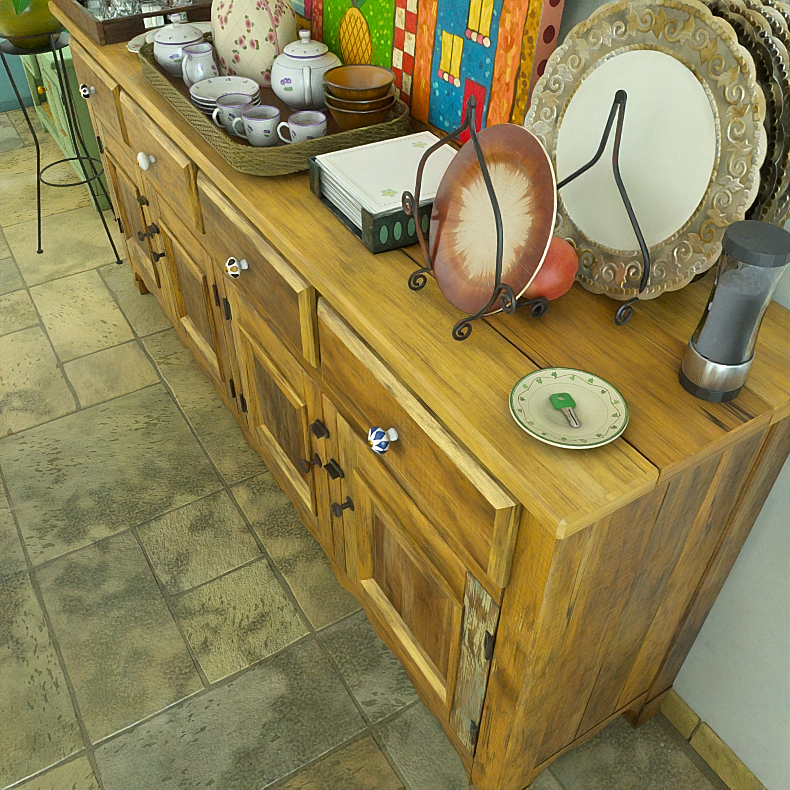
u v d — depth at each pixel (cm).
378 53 131.2
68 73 256.2
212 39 146.0
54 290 251.3
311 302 109.2
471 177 87.8
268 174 114.5
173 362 223.5
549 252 87.2
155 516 180.9
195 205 143.1
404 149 110.8
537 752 115.7
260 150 112.0
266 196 112.4
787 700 116.2
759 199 76.1
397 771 137.3
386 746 140.7
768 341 87.1
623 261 88.2
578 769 137.4
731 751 132.3
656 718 144.8
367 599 141.5
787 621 110.6
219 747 140.1
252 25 134.0
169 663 152.6
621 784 135.4
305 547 174.4
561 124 92.0
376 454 110.7
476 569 94.7
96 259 265.6
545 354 85.1
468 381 81.5
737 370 76.4
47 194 302.0
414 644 127.2
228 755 139.0
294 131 115.7
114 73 155.3
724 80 74.3
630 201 86.5
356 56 137.6
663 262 83.8
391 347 86.1
